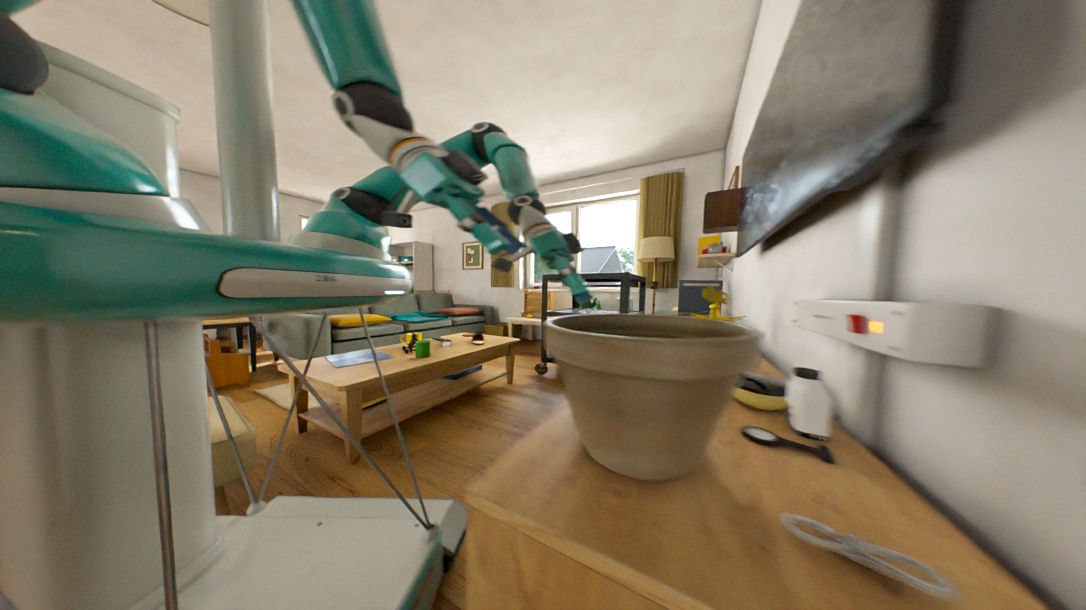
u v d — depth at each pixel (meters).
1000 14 0.224
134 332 0.363
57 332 0.312
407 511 0.613
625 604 0.180
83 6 1.249
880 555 0.180
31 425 0.305
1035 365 0.189
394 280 0.421
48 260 0.170
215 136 2.313
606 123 2.062
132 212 0.218
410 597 0.412
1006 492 0.201
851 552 0.187
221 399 0.897
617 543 0.197
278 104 1.898
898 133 0.233
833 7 0.359
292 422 1.234
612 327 0.437
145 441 0.375
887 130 0.244
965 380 0.235
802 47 0.464
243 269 0.239
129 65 1.580
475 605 0.249
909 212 0.307
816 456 0.307
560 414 0.403
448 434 1.149
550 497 0.240
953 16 0.196
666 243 2.226
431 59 1.511
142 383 0.371
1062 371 0.175
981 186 0.231
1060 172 0.181
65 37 1.407
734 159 1.805
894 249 0.327
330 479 0.869
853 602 0.161
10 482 0.304
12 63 0.186
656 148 2.409
